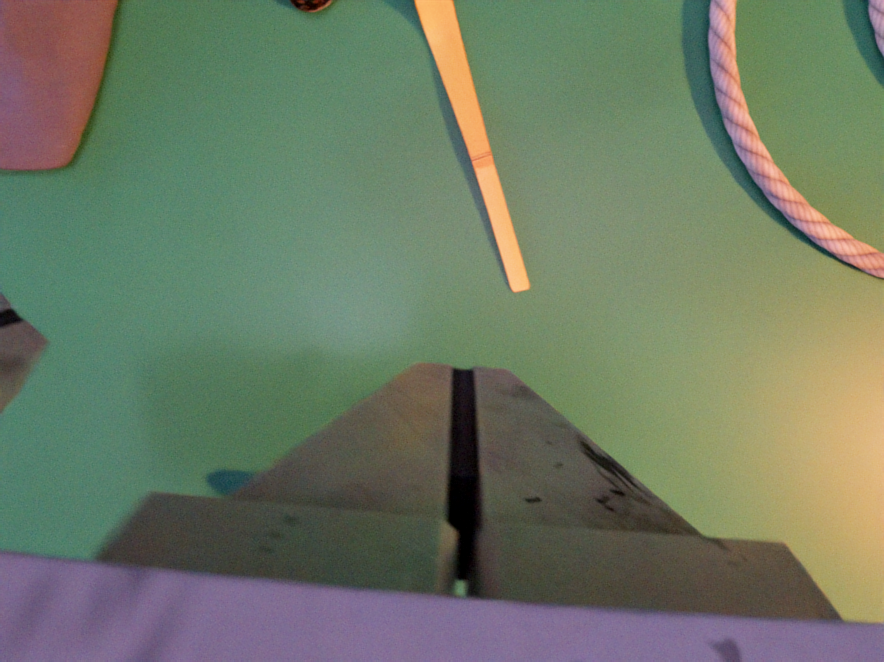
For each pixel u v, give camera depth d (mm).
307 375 304
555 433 76
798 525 280
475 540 65
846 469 275
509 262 284
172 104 301
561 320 286
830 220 267
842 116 263
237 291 305
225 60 296
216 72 297
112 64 303
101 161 308
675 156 273
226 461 313
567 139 279
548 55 277
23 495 331
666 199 276
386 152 290
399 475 63
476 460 72
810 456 277
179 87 300
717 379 279
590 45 274
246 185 300
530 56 278
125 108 304
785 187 258
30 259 318
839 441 275
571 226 282
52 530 331
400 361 297
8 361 99
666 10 268
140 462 320
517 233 285
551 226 283
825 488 277
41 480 329
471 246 288
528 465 67
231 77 296
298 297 301
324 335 301
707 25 267
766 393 277
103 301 315
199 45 297
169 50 299
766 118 267
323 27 288
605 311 283
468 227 288
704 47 268
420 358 296
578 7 273
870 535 276
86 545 329
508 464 67
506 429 76
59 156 299
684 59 269
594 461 69
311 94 292
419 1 269
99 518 326
